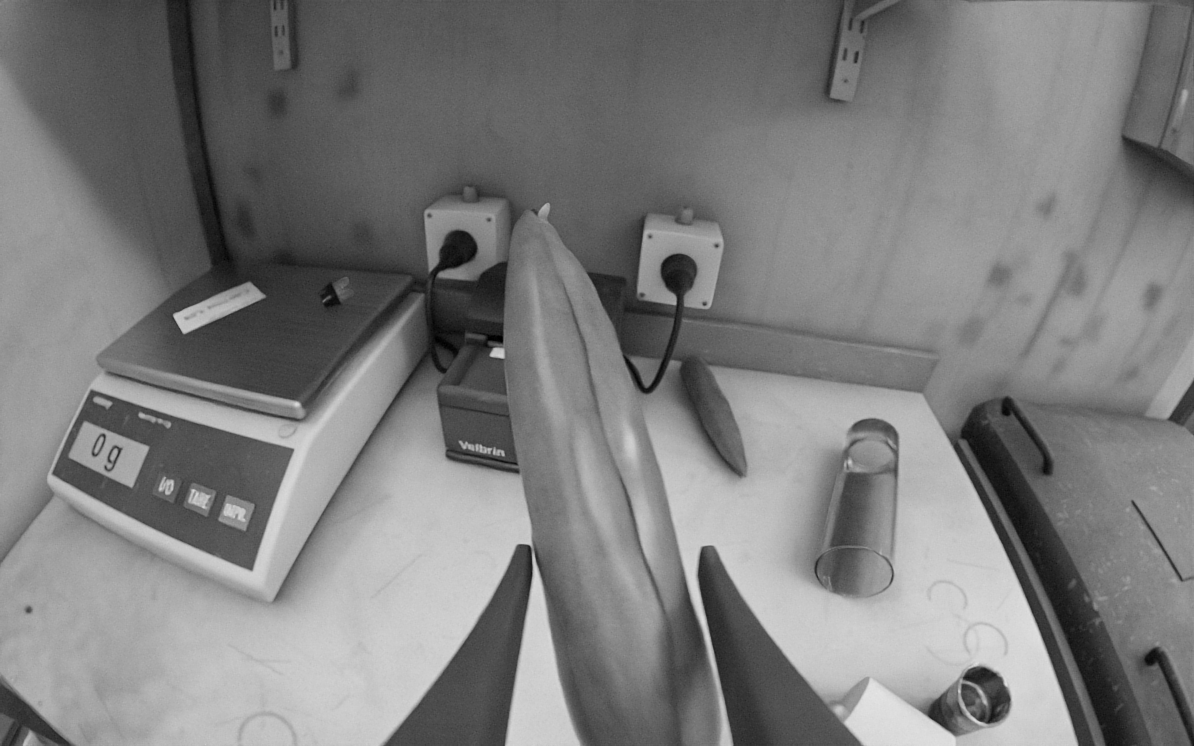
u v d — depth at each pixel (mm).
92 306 377
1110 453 438
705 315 599
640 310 597
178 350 369
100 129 335
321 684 263
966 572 376
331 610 311
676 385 581
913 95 419
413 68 456
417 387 534
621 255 565
